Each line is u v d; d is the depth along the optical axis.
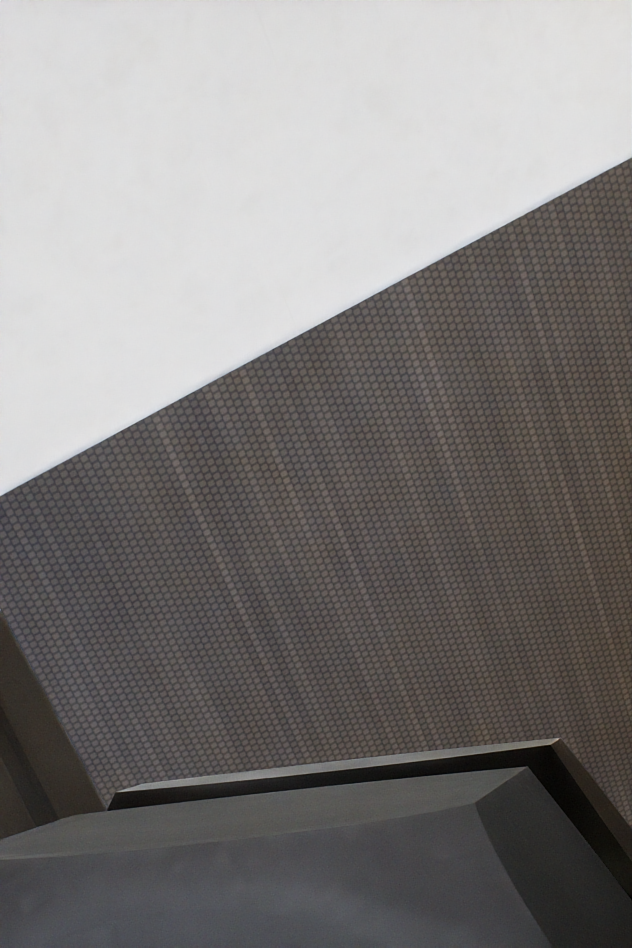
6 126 0.349
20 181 0.355
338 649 1.527
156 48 0.352
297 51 0.362
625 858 0.091
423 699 1.583
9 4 0.339
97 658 1.450
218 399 1.381
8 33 0.341
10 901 0.072
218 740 1.528
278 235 0.379
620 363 1.492
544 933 0.070
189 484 1.406
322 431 1.425
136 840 0.075
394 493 1.475
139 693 1.479
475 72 0.377
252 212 0.375
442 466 1.478
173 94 0.358
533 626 1.588
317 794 0.086
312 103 0.368
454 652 1.571
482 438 1.479
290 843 0.071
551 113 0.388
